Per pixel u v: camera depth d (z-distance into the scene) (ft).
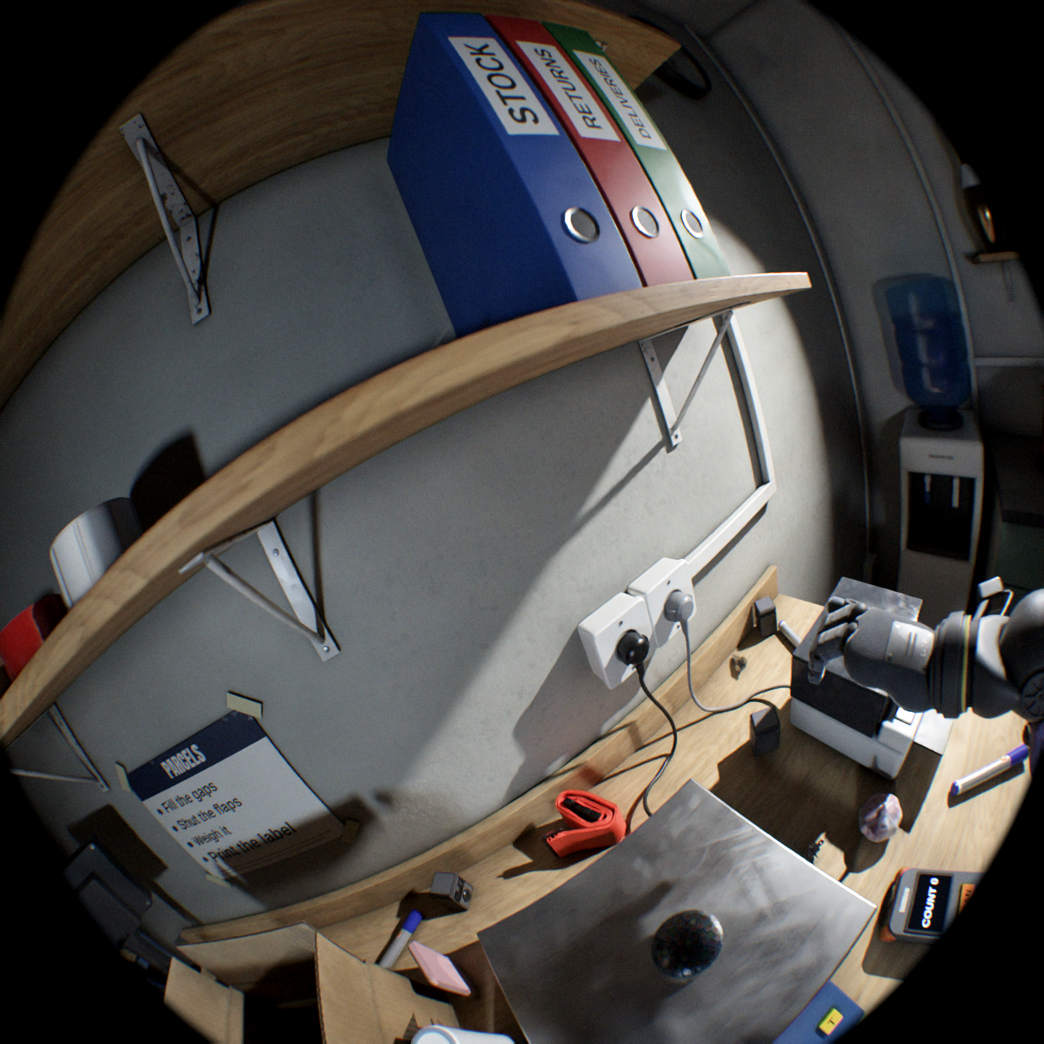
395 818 1.275
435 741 1.318
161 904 0.675
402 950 0.969
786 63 1.253
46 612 0.352
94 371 0.601
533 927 0.889
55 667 0.226
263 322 0.919
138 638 0.796
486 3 0.412
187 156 0.423
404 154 0.808
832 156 1.708
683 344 1.614
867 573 3.304
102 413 0.654
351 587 1.150
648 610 1.476
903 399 2.493
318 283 0.977
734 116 1.827
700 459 1.717
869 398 2.959
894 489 3.017
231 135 0.483
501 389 1.073
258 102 0.436
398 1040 0.385
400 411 0.481
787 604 1.968
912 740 0.627
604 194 0.596
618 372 1.472
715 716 1.611
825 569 2.632
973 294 1.073
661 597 1.494
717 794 1.233
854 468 2.881
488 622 1.357
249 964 0.448
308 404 1.030
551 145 0.534
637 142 0.613
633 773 1.562
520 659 1.426
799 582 2.371
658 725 1.718
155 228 0.559
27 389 0.388
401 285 1.095
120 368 0.669
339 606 1.138
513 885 1.225
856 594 1.184
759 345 1.902
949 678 0.321
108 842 0.572
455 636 1.312
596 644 1.381
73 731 0.570
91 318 0.540
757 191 1.922
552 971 0.703
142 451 0.770
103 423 0.662
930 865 0.330
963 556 1.619
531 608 1.421
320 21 0.282
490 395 1.120
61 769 0.480
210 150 0.474
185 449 0.855
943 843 0.343
